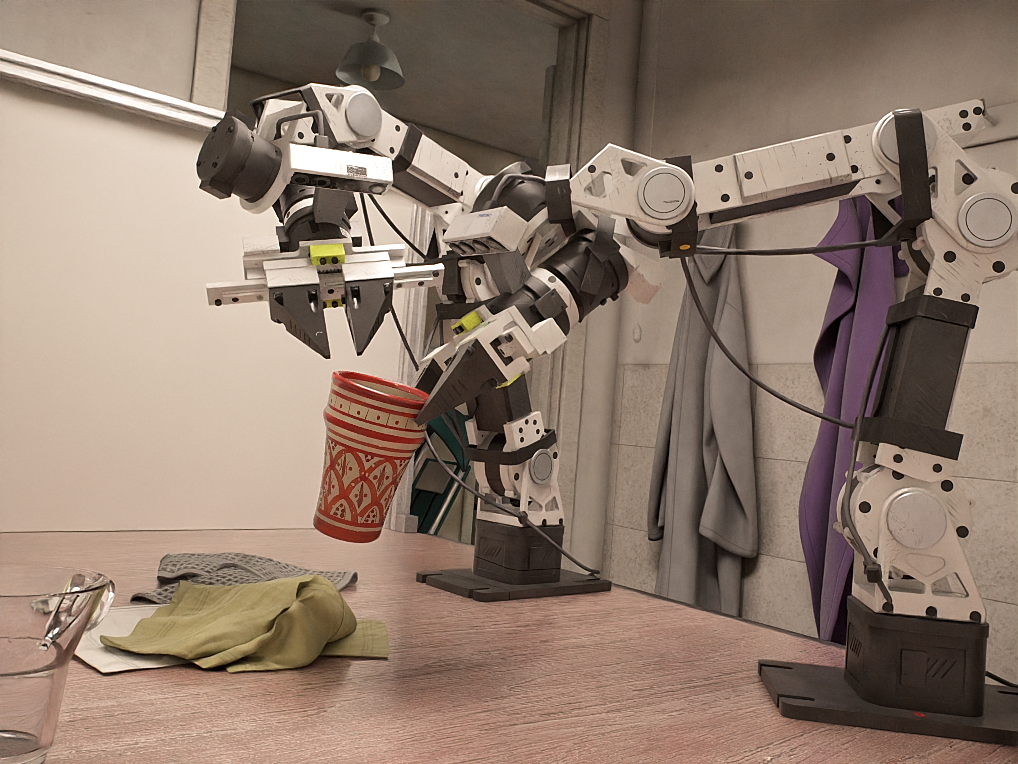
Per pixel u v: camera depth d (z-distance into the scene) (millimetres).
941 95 1638
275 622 668
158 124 1267
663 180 690
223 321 1328
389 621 829
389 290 763
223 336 1328
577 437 2145
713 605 1887
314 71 3354
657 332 2147
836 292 1655
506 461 1007
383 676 655
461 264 963
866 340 1568
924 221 670
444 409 631
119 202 1236
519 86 3342
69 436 1200
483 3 2700
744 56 2013
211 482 1319
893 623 643
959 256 663
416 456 3754
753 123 1976
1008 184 661
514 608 931
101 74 1499
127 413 1245
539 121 3710
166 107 1251
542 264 720
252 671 642
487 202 709
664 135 2189
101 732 505
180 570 915
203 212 1308
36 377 1174
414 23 2875
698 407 1866
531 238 723
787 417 1831
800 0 1906
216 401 1322
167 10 1564
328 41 3069
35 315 1173
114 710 542
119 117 1235
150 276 1263
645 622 913
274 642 669
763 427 1875
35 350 1173
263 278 752
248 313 1351
